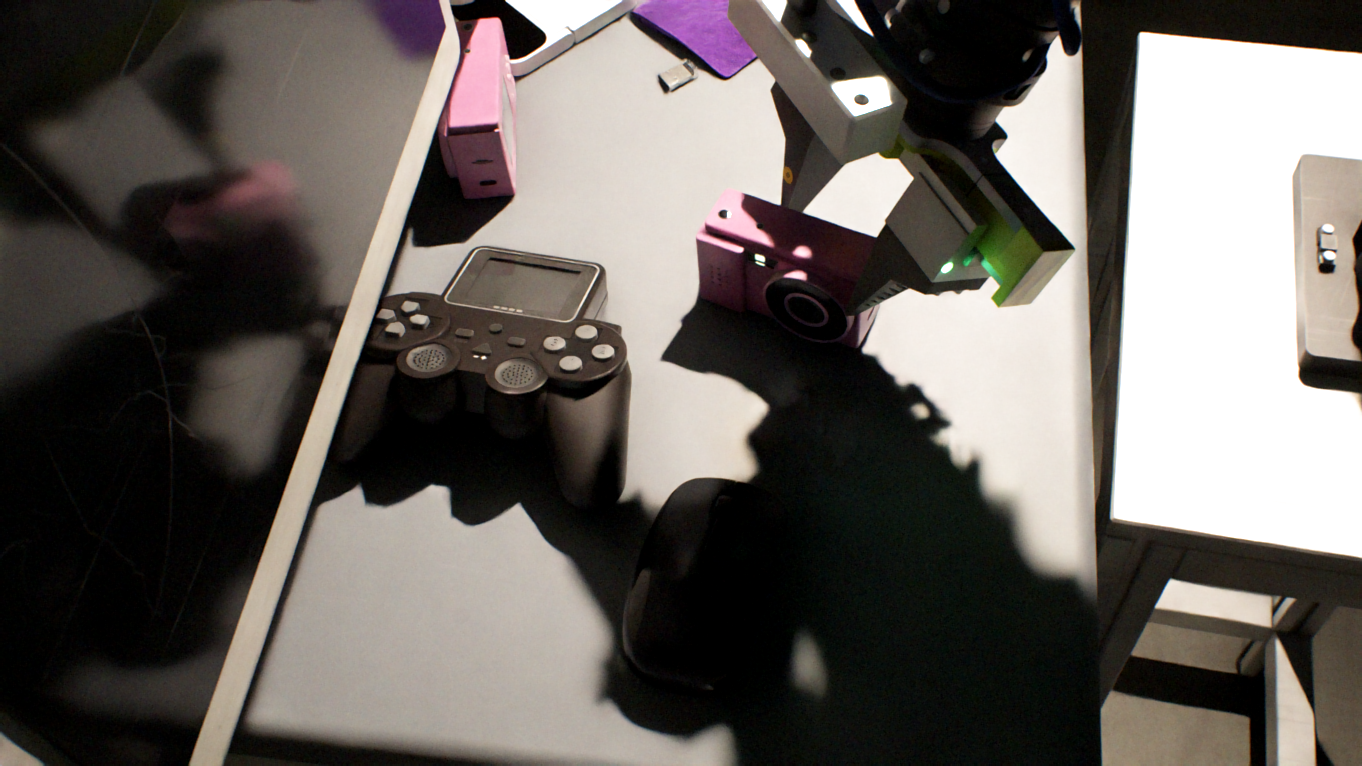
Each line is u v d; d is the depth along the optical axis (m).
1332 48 1.996
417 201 0.736
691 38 0.780
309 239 0.452
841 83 0.489
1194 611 1.372
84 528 0.333
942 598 0.584
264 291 0.421
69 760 0.338
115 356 0.341
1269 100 0.803
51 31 0.304
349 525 0.625
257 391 0.422
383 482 0.637
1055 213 0.700
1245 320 0.716
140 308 0.351
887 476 0.620
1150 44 0.836
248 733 0.576
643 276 0.696
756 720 0.559
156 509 0.367
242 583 0.423
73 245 0.319
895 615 0.581
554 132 0.758
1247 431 0.678
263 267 0.419
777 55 0.513
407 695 0.577
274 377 0.434
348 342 0.498
